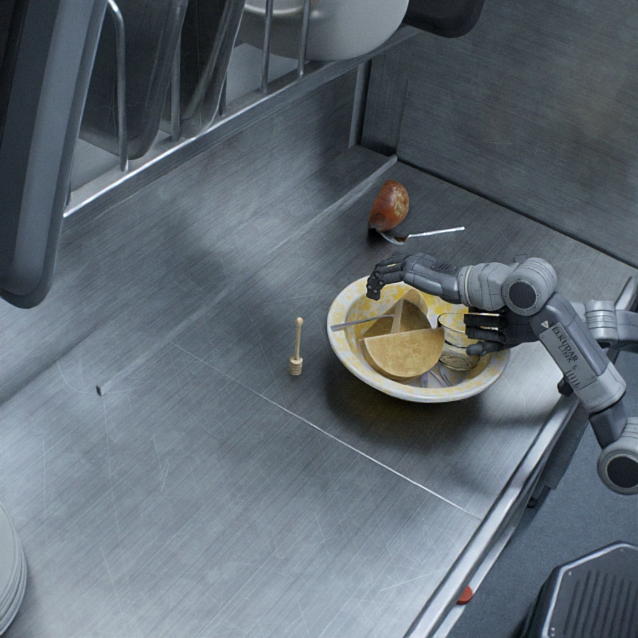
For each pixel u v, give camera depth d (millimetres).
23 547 1030
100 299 1335
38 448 1160
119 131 730
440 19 1061
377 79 1804
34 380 1259
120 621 970
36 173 537
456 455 1233
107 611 978
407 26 1109
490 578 2094
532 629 1766
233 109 866
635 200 1580
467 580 1057
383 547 1098
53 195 552
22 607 962
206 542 1076
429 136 1790
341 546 1094
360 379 1244
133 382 1280
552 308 1122
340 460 1206
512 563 2135
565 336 1124
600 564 1855
